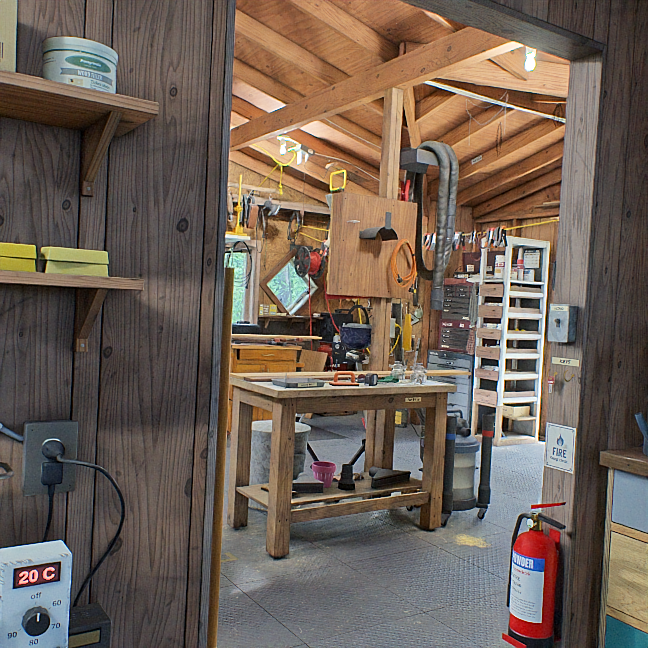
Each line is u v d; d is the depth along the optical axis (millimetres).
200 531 1464
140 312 1368
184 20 1385
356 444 6459
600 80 2093
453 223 4519
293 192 8091
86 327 1262
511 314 6717
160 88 1366
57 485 1262
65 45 1122
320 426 7299
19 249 1129
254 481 4284
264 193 7887
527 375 6888
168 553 1428
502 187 7423
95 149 1211
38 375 1273
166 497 1419
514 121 5870
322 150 6672
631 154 2193
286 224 8064
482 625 2893
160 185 1376
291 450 3495
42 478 1231
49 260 1164
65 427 1264
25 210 1246
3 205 1226
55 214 1273
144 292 1370
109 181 1322
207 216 1434
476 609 3043
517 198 7410
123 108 1116
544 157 6503
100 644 1226
